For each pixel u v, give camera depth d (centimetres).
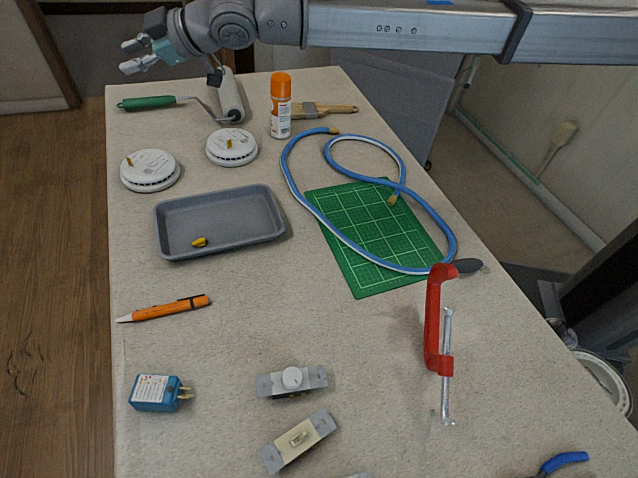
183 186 83.0
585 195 207.0
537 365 63.1
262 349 60.5
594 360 89.8
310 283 69.6
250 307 65.2
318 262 72.9
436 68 165.9
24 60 221.4
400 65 171.1
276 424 53.5
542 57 59.9
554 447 55.0
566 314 143.1
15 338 147.7
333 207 82.7
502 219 218.8
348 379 58.7
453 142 265.9
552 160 221.1
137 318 60.6
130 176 78.6
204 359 58.5
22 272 166.8
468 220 215.6
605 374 87.7
